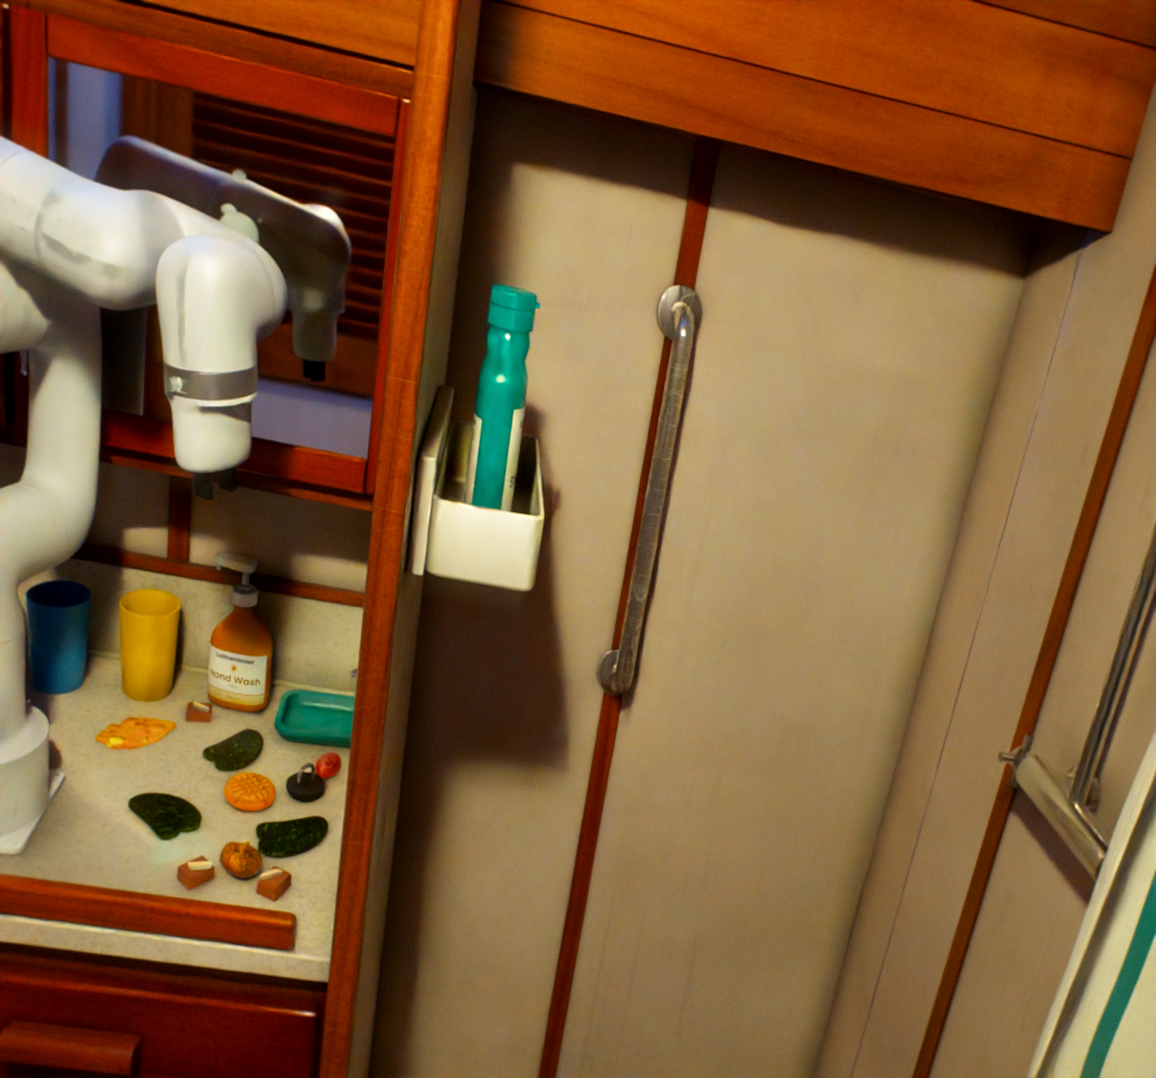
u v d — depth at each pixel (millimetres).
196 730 1230
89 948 924
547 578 1363
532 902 1511
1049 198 1099
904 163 1078
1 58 979
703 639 1405
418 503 855
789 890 1535
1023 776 1046
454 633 1378
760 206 1241
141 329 1064
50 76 989
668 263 1254
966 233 1267
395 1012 1553
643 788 1467
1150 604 979
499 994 1555
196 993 955
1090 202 1103
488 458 871
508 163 1208
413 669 1381
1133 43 1063
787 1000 1595
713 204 1237
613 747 1439
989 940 1184
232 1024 959
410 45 1014
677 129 1055
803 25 1032
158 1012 949
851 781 1486
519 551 873
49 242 810
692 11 1022
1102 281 1120
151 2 988
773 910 1544
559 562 1358
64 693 1241
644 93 1041
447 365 1272
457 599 1364
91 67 988
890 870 1457
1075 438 1135
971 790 1264
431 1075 1592
